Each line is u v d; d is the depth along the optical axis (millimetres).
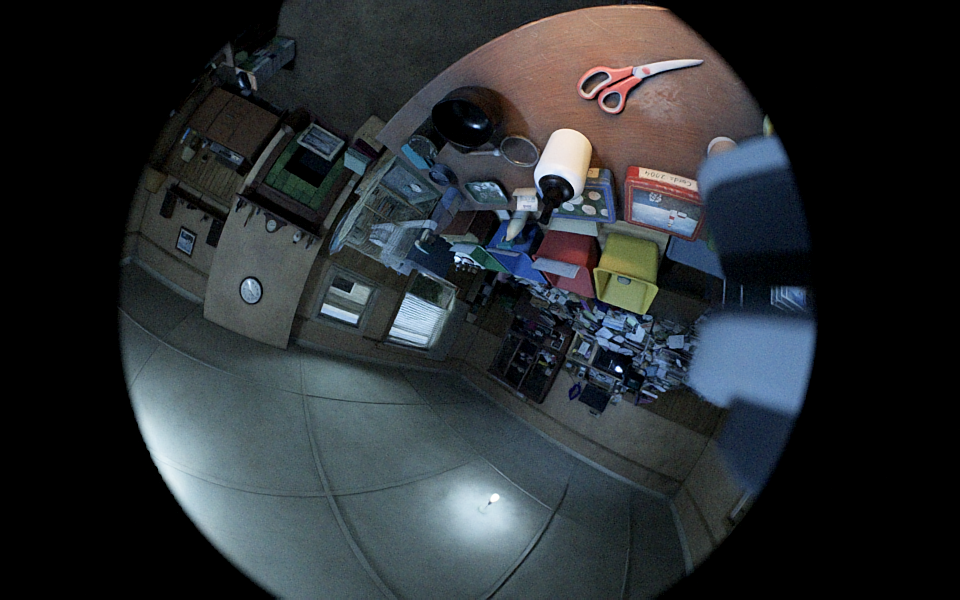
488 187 552
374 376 2887
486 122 299
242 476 336
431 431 2239
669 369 1832
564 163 232
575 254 816
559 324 3529
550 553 671
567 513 1229
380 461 1360
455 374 4996
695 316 865
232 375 925
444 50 490
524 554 680
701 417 1405
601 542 682
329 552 298
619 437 2379
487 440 2540
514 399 3967
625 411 2514
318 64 475
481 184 549
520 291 4652
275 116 870
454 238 1278
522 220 899
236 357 1133
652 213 250
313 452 1001
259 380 1202
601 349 2917
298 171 1652
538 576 424
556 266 849
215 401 563
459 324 4662
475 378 4751
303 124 1226
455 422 2723
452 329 4314
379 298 3174
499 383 4322
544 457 2477
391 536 648
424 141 328
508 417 3671
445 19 278
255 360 1363
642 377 1495
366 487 990
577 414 3064
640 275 595
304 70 486
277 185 1376
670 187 178
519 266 1429
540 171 261
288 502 456
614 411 2648
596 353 3002
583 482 1887
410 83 771
